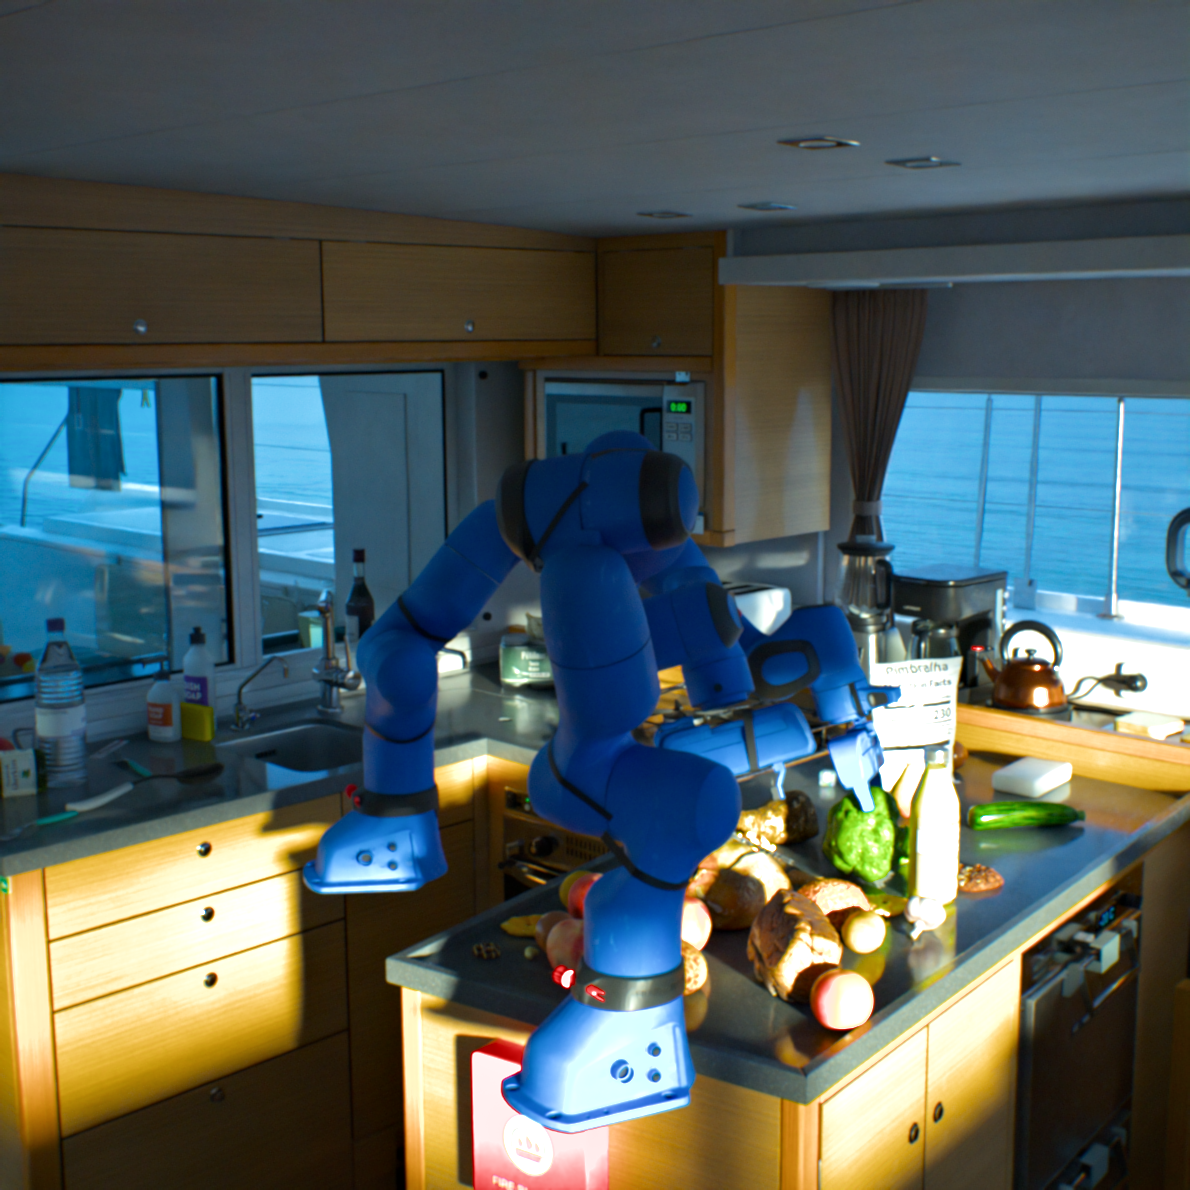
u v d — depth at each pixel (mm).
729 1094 1869
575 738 1701
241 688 3424
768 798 2911
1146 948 2751
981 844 2645
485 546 2434
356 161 2508
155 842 2771
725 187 2763
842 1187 1913
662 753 1736
